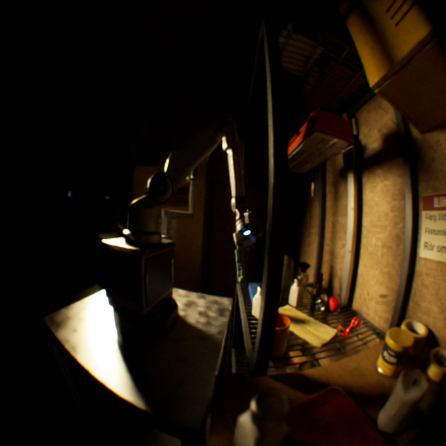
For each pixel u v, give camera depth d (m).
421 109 0.126
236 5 0.900
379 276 0.402
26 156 2.480
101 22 0.683
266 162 1.645
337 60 0.353
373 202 0.465
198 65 1.705
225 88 1.654
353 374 0.193
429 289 0.158
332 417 0.120
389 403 0.069
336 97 0.511
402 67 0.096
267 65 0.279
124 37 1.092
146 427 0.466
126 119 1.705
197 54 1.526
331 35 0.257
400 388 0.062
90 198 1.573
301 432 0.117
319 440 0.094
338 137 0.386
